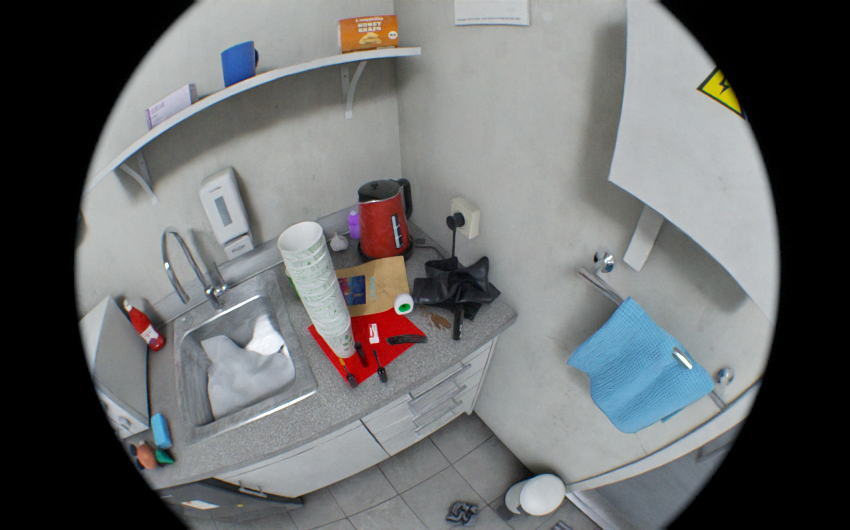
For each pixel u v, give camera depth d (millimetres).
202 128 498
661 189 236
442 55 560
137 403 367
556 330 652
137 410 350
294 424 509
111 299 411
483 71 496
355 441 745
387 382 601
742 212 135
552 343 681
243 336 810
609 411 431
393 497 1024
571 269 546
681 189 209
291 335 682
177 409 460
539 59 376
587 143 394
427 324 717
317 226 457
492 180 642
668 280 346
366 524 894
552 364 708
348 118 765
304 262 426
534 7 303
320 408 545
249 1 329
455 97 606
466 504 988
